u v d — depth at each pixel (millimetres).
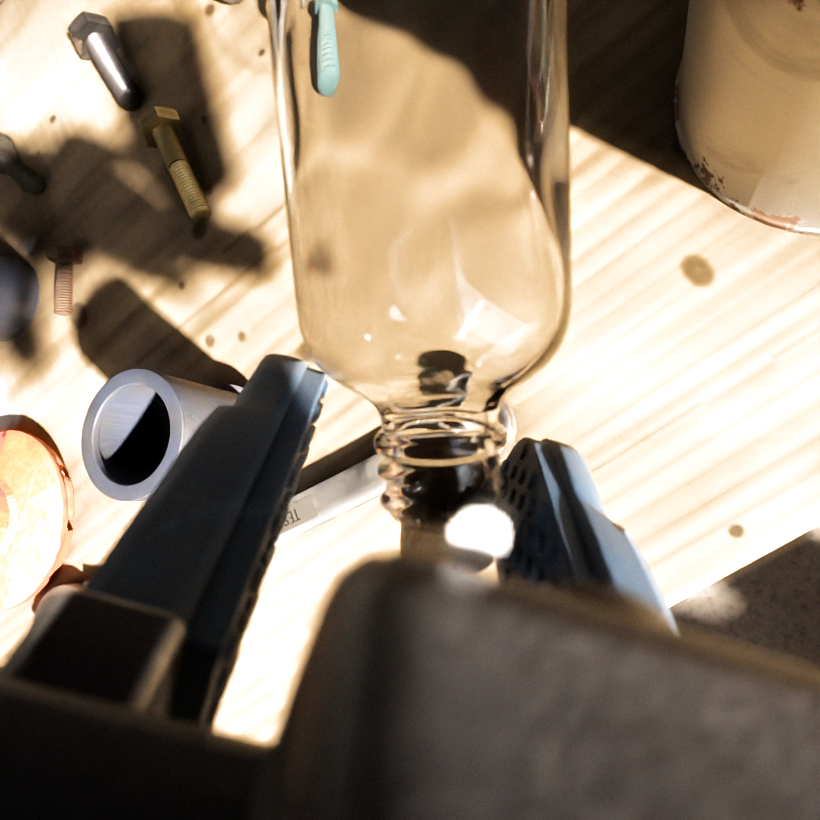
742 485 171
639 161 193
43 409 279
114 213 279
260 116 255
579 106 203
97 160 288
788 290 173
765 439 170
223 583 51
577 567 70
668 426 180
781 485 167
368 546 210
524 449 96
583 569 70
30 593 254
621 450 184
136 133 281
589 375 190
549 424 193
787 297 173
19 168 294
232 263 249
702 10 139
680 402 179
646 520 179
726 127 155
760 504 168
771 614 873
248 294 244
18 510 257
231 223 253
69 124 299
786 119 136
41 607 253
